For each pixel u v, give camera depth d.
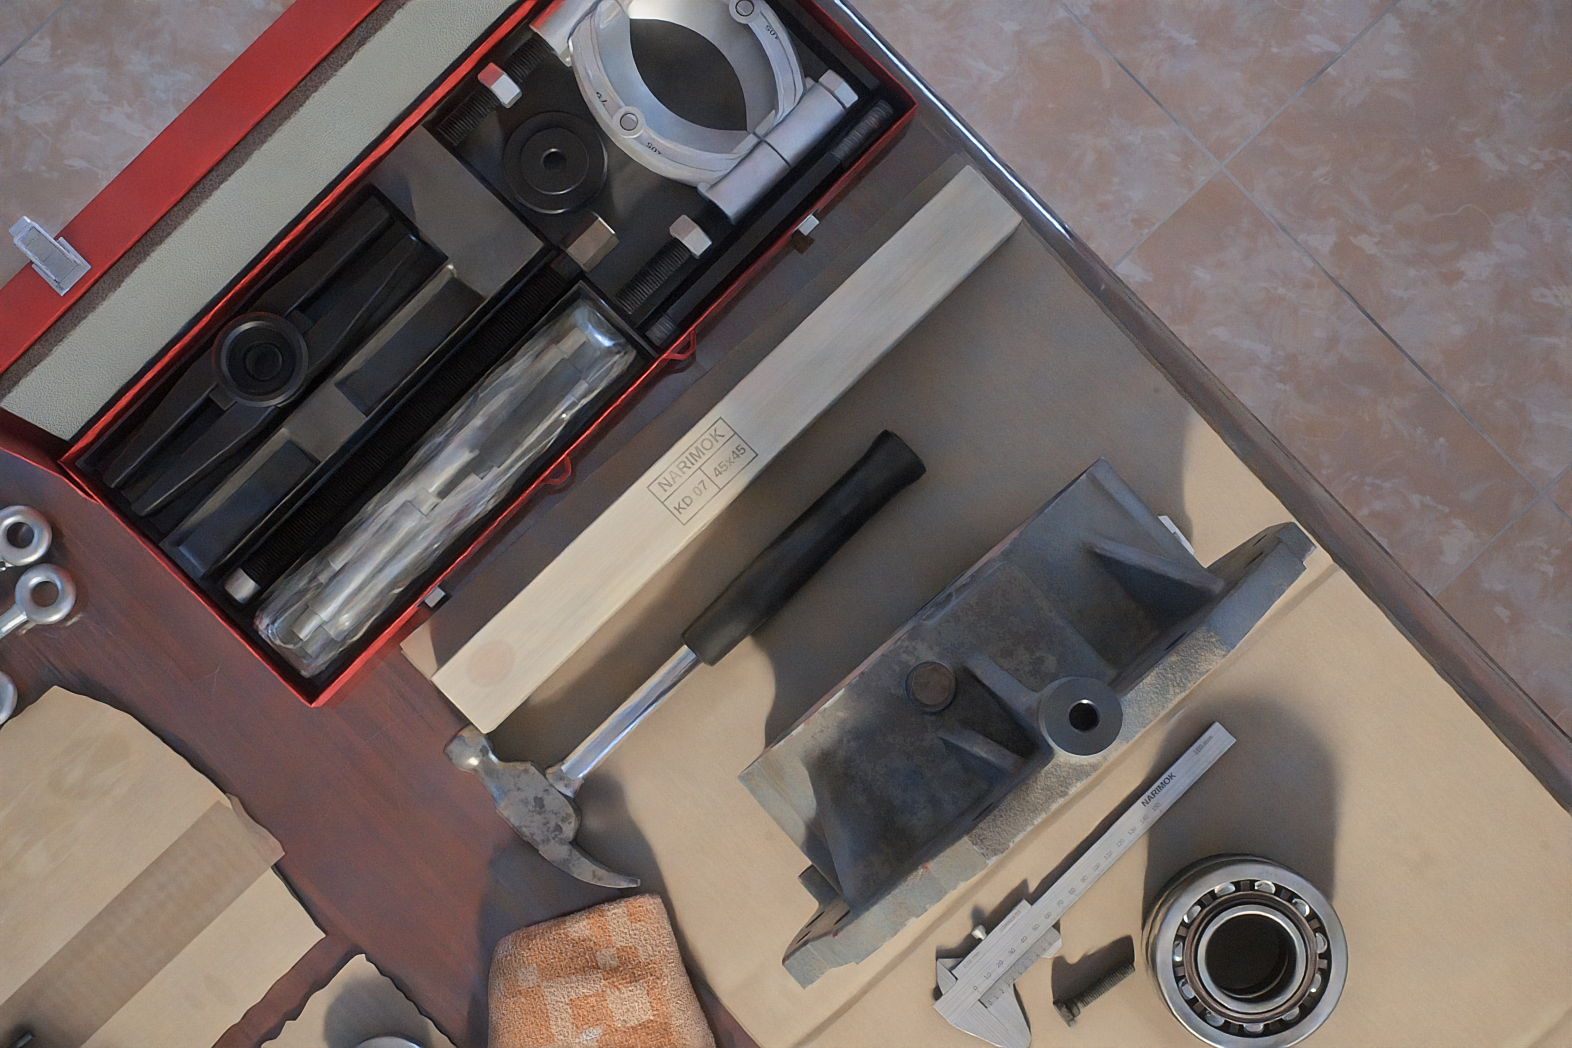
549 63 1.629
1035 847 1.604
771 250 1.597
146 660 1.620
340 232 1.623
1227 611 1.331
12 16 2.398
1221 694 1.609
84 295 1.491
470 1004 1.610
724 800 1.605
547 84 1.629
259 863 1.606
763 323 1.620
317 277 1.589
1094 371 1.619
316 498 1.595
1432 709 1.608
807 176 1.607
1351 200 2.392
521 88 1.629
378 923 1.612
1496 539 2.377
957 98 2.396
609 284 1.622
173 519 1.613
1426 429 2.382
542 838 1.576
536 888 1.613
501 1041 1.574
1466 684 1.621
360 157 1.601
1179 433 1.617
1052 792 1.313
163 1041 1.601
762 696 1.608
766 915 1.601
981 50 2.398
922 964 1.600
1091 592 1.410
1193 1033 1.545
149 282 1.513
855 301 1.575
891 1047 1.597
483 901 1.613
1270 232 2.390
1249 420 1.631
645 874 1.602
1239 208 2.391
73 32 2.398
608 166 1.626
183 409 1.585
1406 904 1.602
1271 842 1.604
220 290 1.592
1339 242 2.390
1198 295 2.387
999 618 1.394
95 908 1.605
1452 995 1.599
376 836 1.615
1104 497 1.445
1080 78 2.397
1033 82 2.397
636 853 1.603
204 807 1.608
